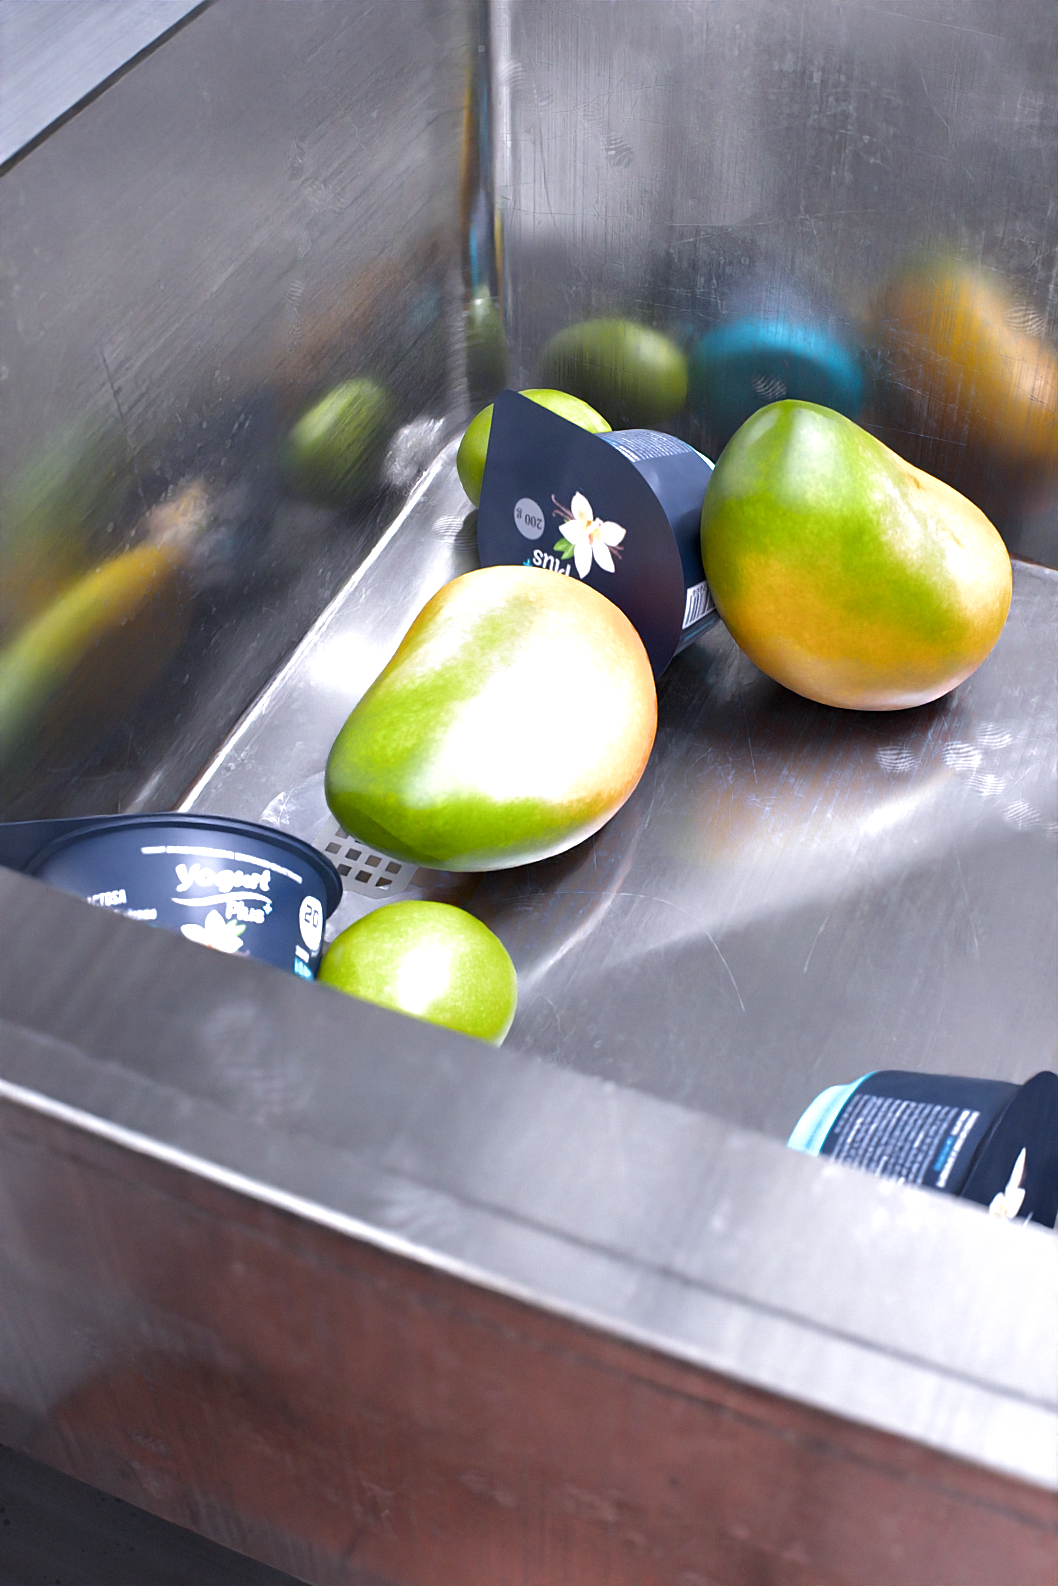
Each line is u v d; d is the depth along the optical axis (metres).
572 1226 0.305
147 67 0.581
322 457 0.781
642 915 0.713
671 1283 0.285
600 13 0.747
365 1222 0.292
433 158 0.793
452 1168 0.312
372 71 0.720
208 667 0.742
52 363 0.584
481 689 0.665
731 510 0.693
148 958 0.341
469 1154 0.314
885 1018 0.681
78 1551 0.937
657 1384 0.284
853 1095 0.562
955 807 0.748
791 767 0.762
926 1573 0.293
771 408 0.689
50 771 0.654
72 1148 0.310
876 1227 0.304
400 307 0.808
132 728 0.700
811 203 0.767
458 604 0.699
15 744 0.629
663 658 0.747
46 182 0.552
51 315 0.576
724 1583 0.433
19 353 0.566
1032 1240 0.302
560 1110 0.320
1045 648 0.807
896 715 0.781
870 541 0.692
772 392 0.836
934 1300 0.295
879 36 0.708
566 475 0.751
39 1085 0.308
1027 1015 0.681
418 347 0.837
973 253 0.753
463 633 0.683
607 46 0.755
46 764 0.651
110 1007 0.334
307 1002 0.335
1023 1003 0.685
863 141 0.740
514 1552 0.468
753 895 0.719
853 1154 0.545
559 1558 0.459
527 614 0.694
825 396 0.826
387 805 0.652
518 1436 0.315
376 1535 0.496
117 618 0.667
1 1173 0.328
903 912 0.713
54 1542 0.940
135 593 0.674
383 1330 0.308
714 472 0.703
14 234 0.545
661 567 0.732
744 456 0.688
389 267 0.786
